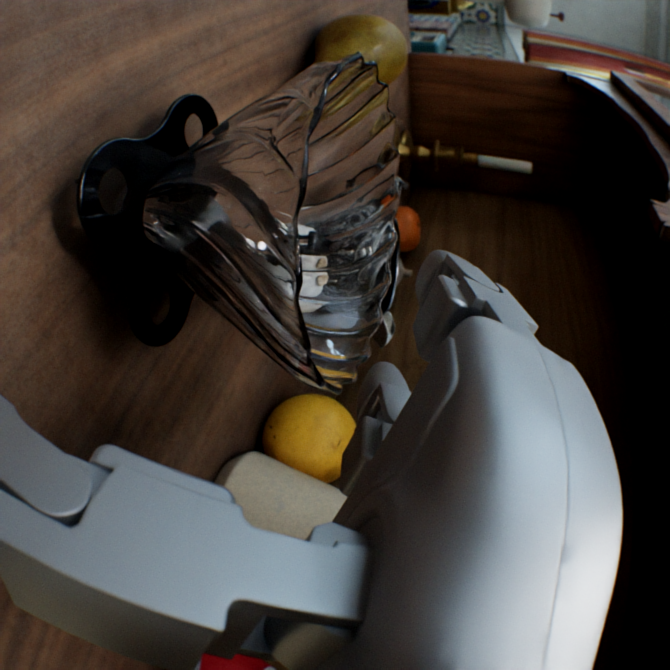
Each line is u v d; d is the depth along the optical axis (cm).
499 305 11.4
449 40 230.4
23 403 12.6
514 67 60.2
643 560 29.9
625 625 27.6
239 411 29.6
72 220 13.9
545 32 302.2
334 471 31.1
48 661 12.0
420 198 81.3
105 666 15.8
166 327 17.3
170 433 22.1
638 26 251.0
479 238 70.6
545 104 63.1
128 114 15.2
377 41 26.9
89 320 15.7
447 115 71.6
